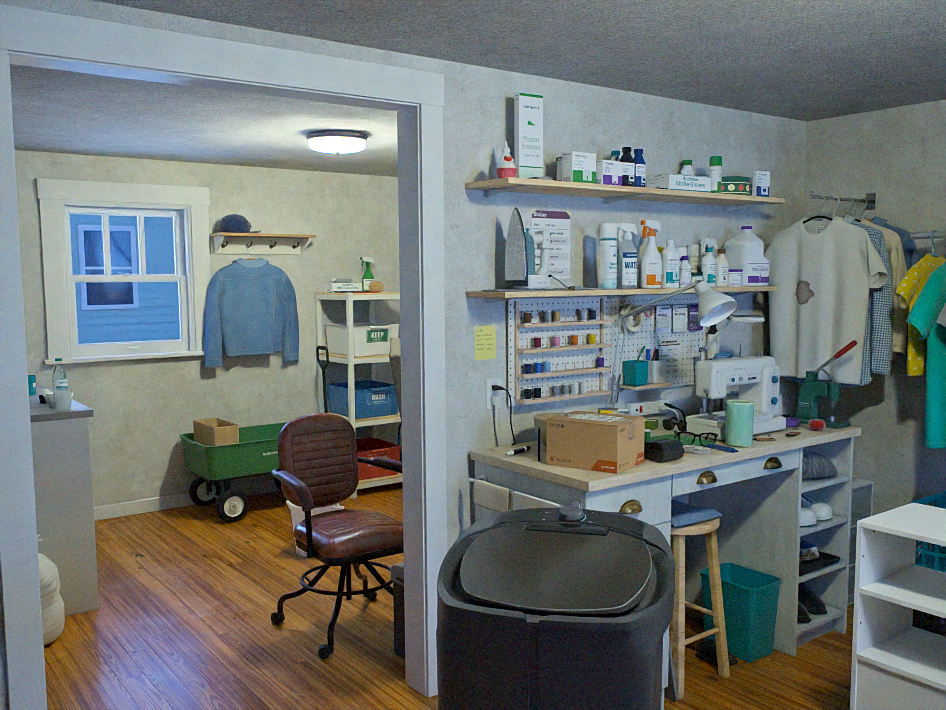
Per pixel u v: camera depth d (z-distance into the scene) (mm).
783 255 3827
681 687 3068
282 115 3925
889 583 2527
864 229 3553
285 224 5938
